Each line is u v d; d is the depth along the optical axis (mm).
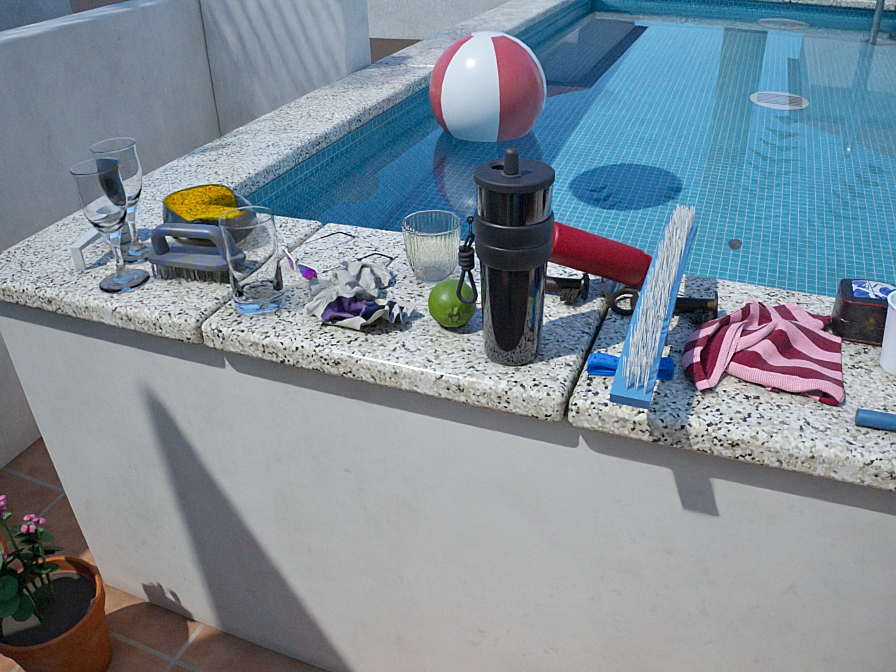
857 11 3765
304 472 1152
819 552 876
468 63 1888
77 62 1981
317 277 1114
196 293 1110
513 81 1889
